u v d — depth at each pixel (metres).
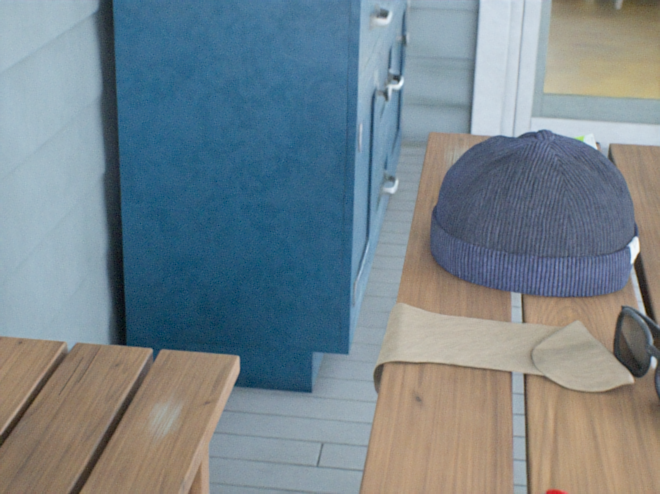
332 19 2.163
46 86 2.003
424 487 0.793
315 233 2.318
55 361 1.598
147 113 2.274
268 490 2.127
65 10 2.057
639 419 0.879
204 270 2.378
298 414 2.369
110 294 2.443
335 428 2.324
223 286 2.385
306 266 2.346
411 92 3.966
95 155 2.280
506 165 1.085
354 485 2.147
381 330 2.715
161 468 1.361
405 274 1.109
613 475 0.810
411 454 0.829
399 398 0.899
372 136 2.609
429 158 1.420
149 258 2.384
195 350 2.446
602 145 3.954
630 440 0.852
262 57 2.205
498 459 0.826
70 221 2.182
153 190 2.330
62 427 1.437
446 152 1.443
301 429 2.318
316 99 2.221
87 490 1.318
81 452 1.388
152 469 1.359
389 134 3.078
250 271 2.365
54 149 2.071
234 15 2.184
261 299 2.385
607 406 0.895
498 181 1.079
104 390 1.520
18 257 1.920
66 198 2.130
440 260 1.125
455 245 1.095
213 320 2.416
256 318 2.401
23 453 1.383
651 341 0.913
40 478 1.338
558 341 0.975
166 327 2.436
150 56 2.233
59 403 1.489
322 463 2.210
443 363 0.952
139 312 2.431
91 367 1.575
